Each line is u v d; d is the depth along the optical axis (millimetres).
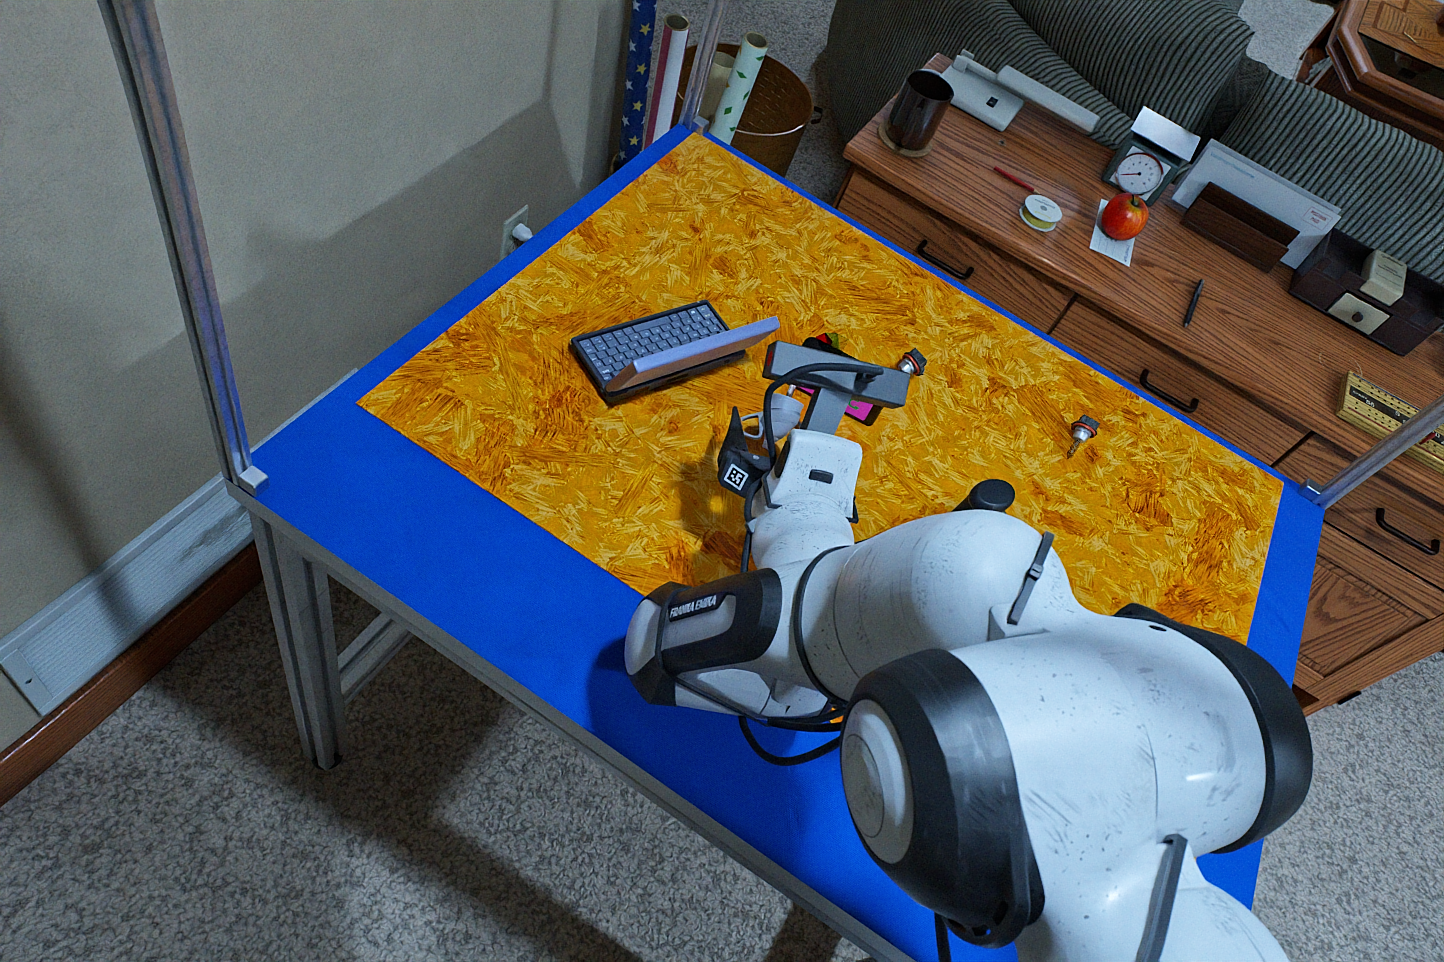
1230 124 1882
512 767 1604
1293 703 449
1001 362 1305
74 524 1205
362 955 1399
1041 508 1171
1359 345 1644
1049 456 1225
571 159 1840
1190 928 385
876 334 1275
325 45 1123
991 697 412
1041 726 405
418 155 1404
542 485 1009
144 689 1528
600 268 1214
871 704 430
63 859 1379
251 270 1229
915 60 2287
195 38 966
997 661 431
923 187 1585
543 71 1576
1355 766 2047
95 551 1268
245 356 1315
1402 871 1930
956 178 1624
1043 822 394
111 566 1295
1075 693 417
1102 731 409
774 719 795
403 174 1398
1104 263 1591
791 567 644
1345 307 1639
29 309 976
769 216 1358
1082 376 1331
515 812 1565
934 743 397
